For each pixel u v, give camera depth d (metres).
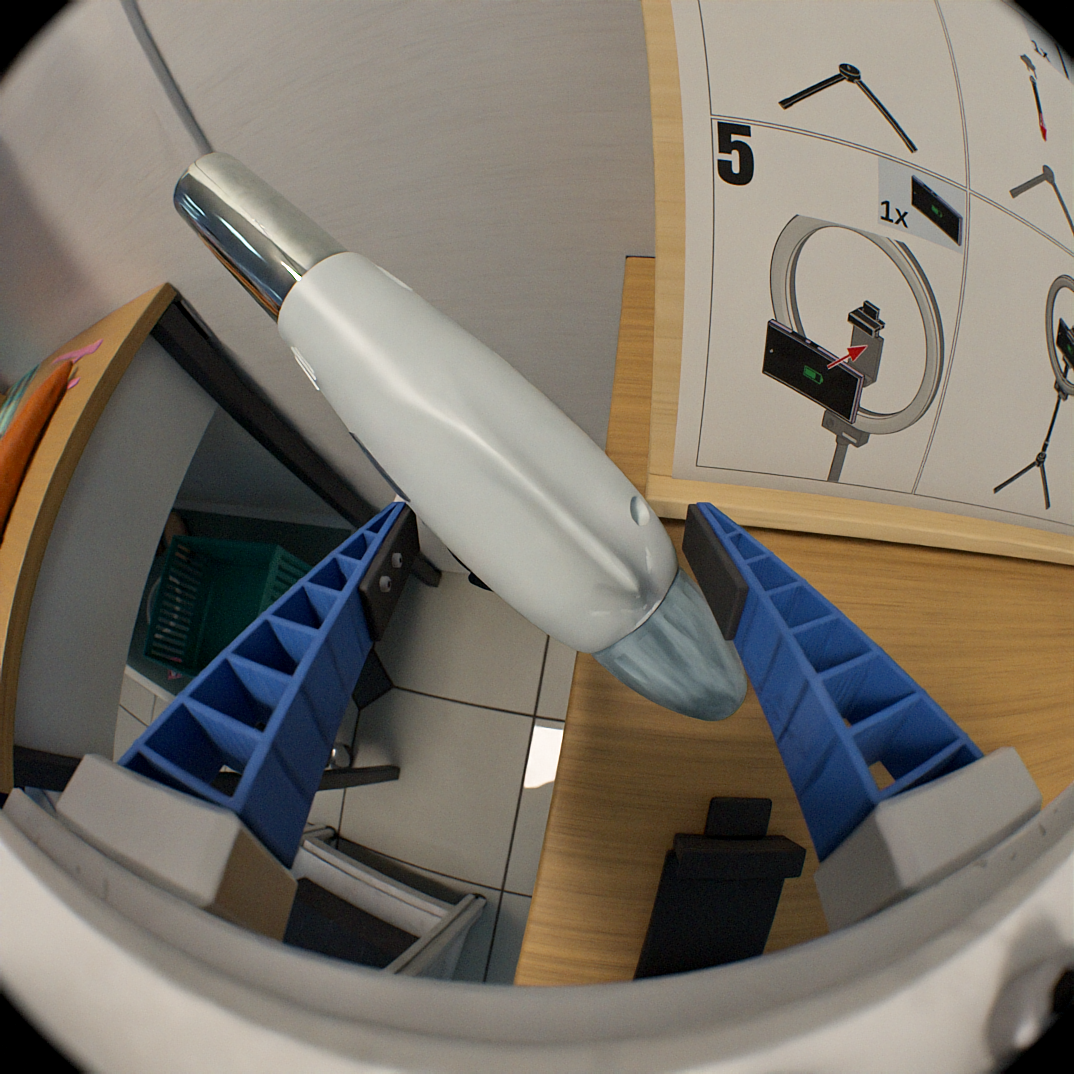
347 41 0.131
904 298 0.115
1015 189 0.064
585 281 0.301
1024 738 0.117
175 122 0.145
